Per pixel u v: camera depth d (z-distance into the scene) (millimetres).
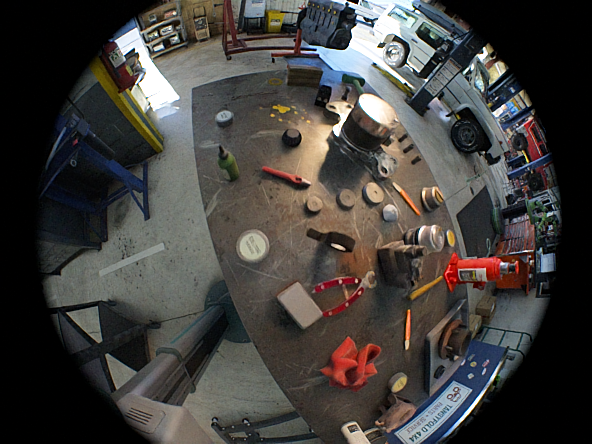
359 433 225
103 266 883
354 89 591
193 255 1114
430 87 1577
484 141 1666
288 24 2154
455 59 861
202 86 467
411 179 517
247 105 469
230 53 1554
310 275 388
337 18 716
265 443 635
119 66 303
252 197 405
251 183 412
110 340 402
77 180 629
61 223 438
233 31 1310
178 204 1168
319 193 437
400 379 325
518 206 1350
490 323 1215
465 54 664
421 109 2035
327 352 350
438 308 430
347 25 746
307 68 450
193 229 1153
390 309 401
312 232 411
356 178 468
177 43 1546
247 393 911
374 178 477
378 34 2034
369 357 352
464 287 475
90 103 317
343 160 475
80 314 624
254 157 429
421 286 434
